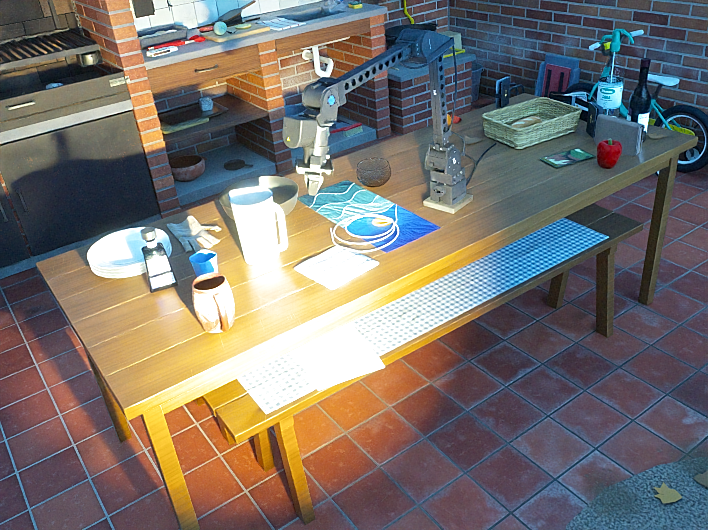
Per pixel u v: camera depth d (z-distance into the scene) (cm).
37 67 377.3
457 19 542.0
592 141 251.1
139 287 188.4
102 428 248.3
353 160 255.2
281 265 192.1
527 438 226.3
